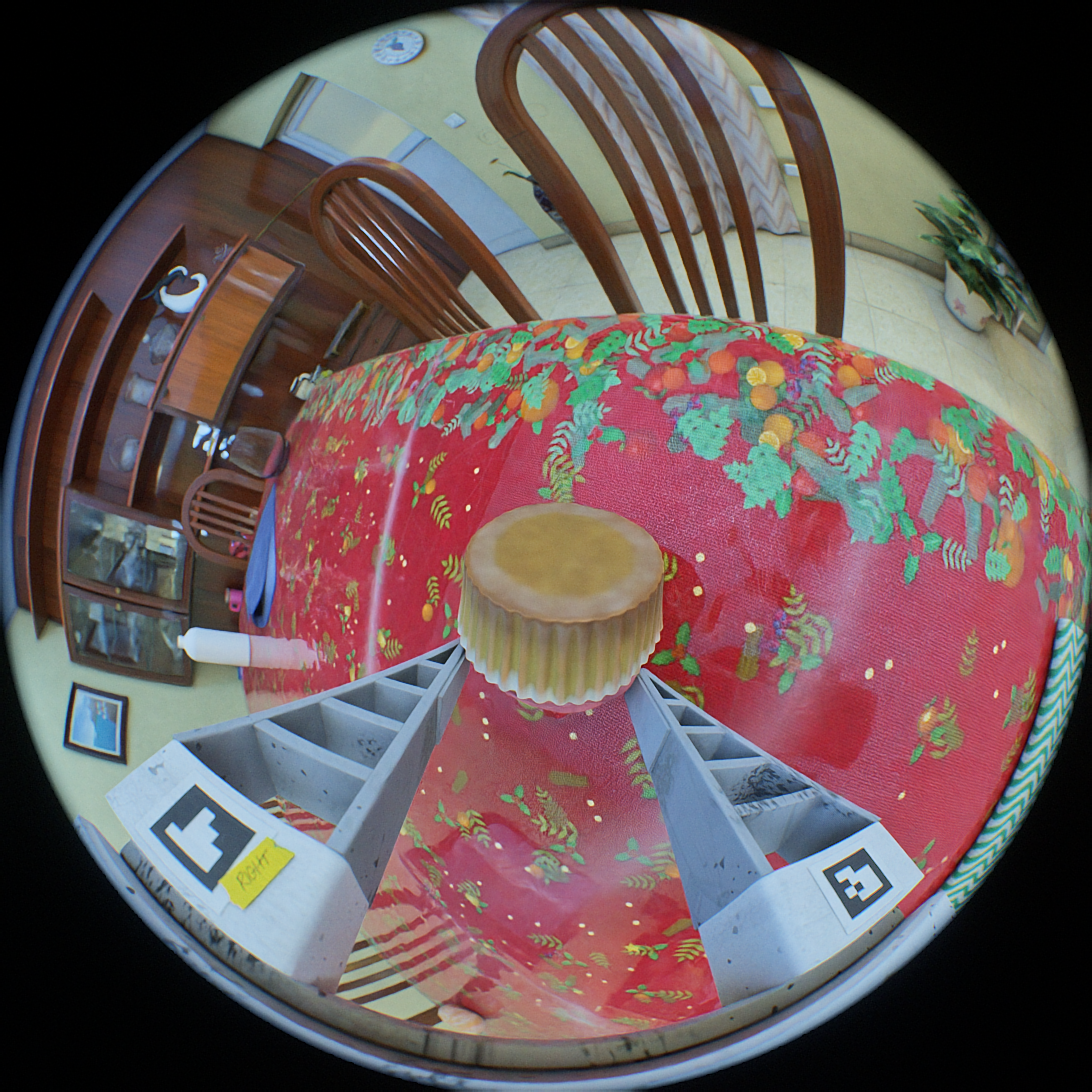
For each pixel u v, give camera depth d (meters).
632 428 0.148
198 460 1.078
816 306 0.221
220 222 0.473
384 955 0.186
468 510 0.196
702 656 0.115
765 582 0.107
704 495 0.126
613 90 0.076
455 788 0.165
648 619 0.086
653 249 0.271
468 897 0.143
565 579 0.085
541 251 1.507
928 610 0.065
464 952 0.130
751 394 0.117
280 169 0.497
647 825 0.108
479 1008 0.094
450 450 0.218
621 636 0.080
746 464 0.117
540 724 0.146
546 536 0.101
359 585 0.257
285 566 0.412
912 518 0.074
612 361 0.159
